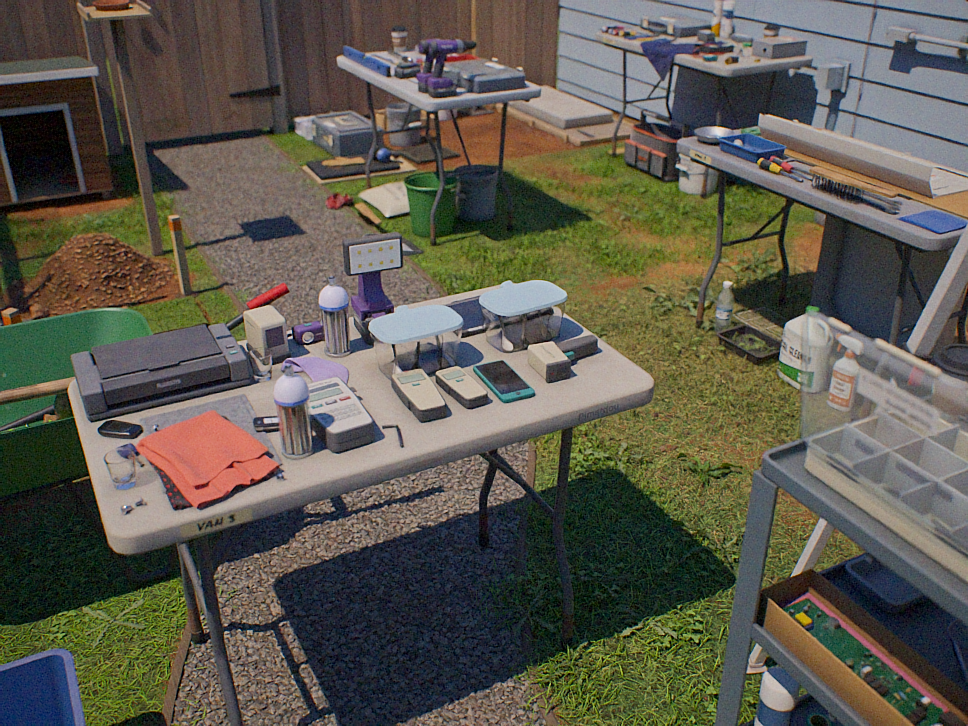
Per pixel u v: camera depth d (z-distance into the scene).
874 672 1.538
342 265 4.485
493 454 2.452
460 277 4.346
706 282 3.785
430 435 1.803
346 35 6.565
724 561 2.600
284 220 5.038
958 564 1.275
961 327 3.216
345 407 1.805
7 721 1.944
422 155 5.995
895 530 1.361
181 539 1.593
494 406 1.896
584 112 6.600
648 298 4.134
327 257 4.578
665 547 2.662
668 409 3.316
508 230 4.859
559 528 2.212
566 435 2.068
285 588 2.526
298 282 4.302
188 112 6.194
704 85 5.980
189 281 4.149
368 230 4.882
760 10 5.417
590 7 6.871
